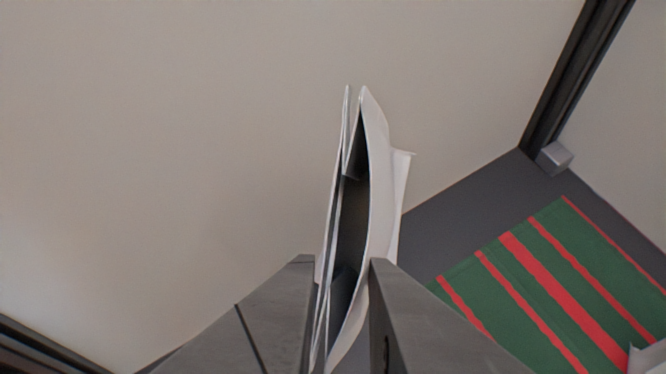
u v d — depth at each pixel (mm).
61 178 276
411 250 571
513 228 578
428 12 344
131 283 390
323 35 305
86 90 244
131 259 367
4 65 214
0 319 323
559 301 529
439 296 539
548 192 603
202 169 336
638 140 511
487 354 88
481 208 596
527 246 565
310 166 407
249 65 290
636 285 533
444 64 404
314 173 419
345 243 313
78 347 417
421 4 334
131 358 486
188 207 358
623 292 530
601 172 576
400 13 329
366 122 149
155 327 466
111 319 413
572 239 566
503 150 627
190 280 437
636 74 478
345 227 314
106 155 281
